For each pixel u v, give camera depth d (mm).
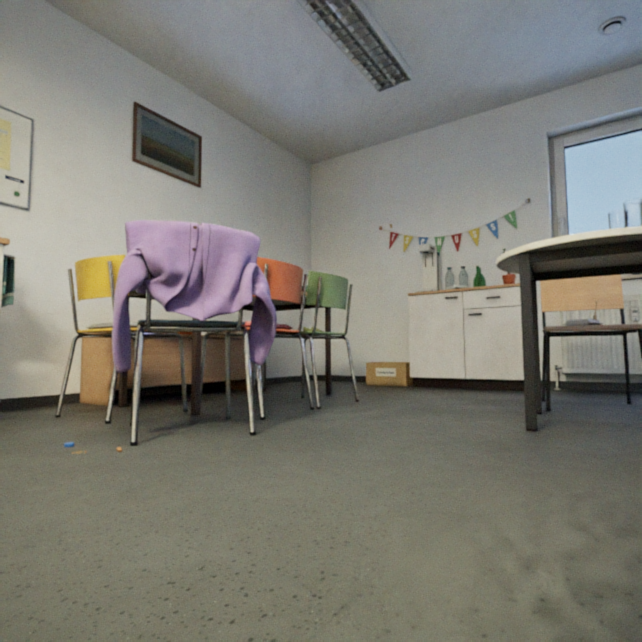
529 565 630
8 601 548
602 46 3235
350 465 1198
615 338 3309
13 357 2537
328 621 502
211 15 2910
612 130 3613
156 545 705
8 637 478
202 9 2859
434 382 3843
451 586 575
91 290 2119
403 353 4418
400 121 4262
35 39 2718
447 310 3751
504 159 3974
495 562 639
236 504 894
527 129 3878
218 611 523
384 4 2830
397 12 2897
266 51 3261
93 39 3033
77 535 747
